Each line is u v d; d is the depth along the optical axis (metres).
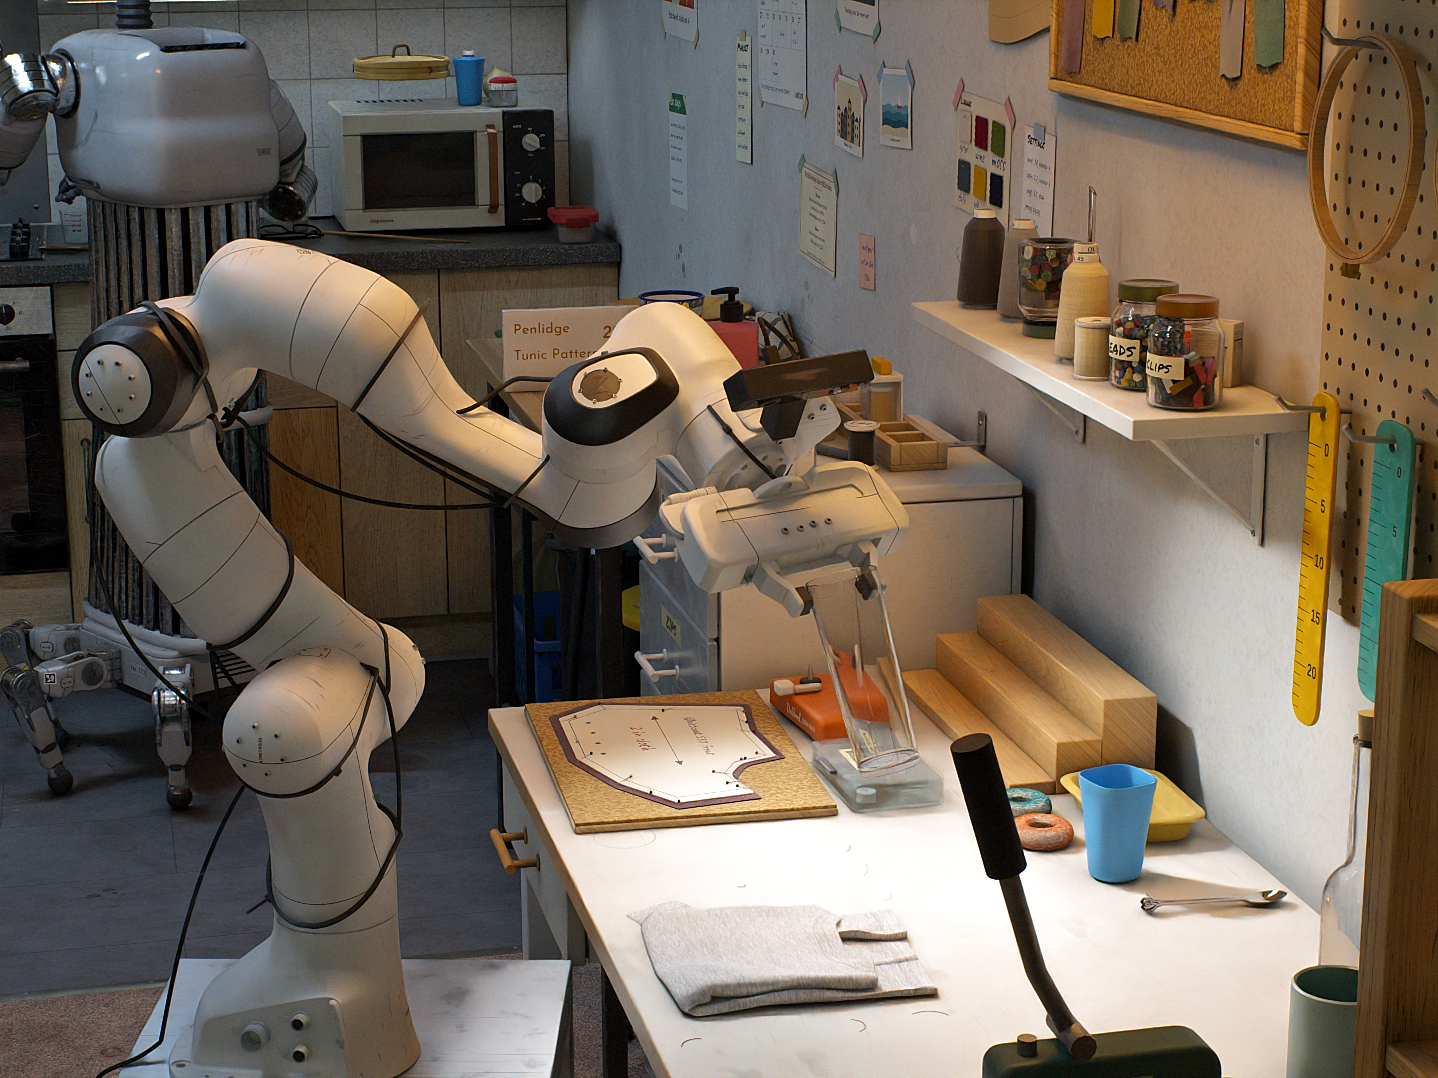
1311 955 2.387
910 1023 2.251
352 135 5.668
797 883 2.558
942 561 3.206
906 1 3.605
